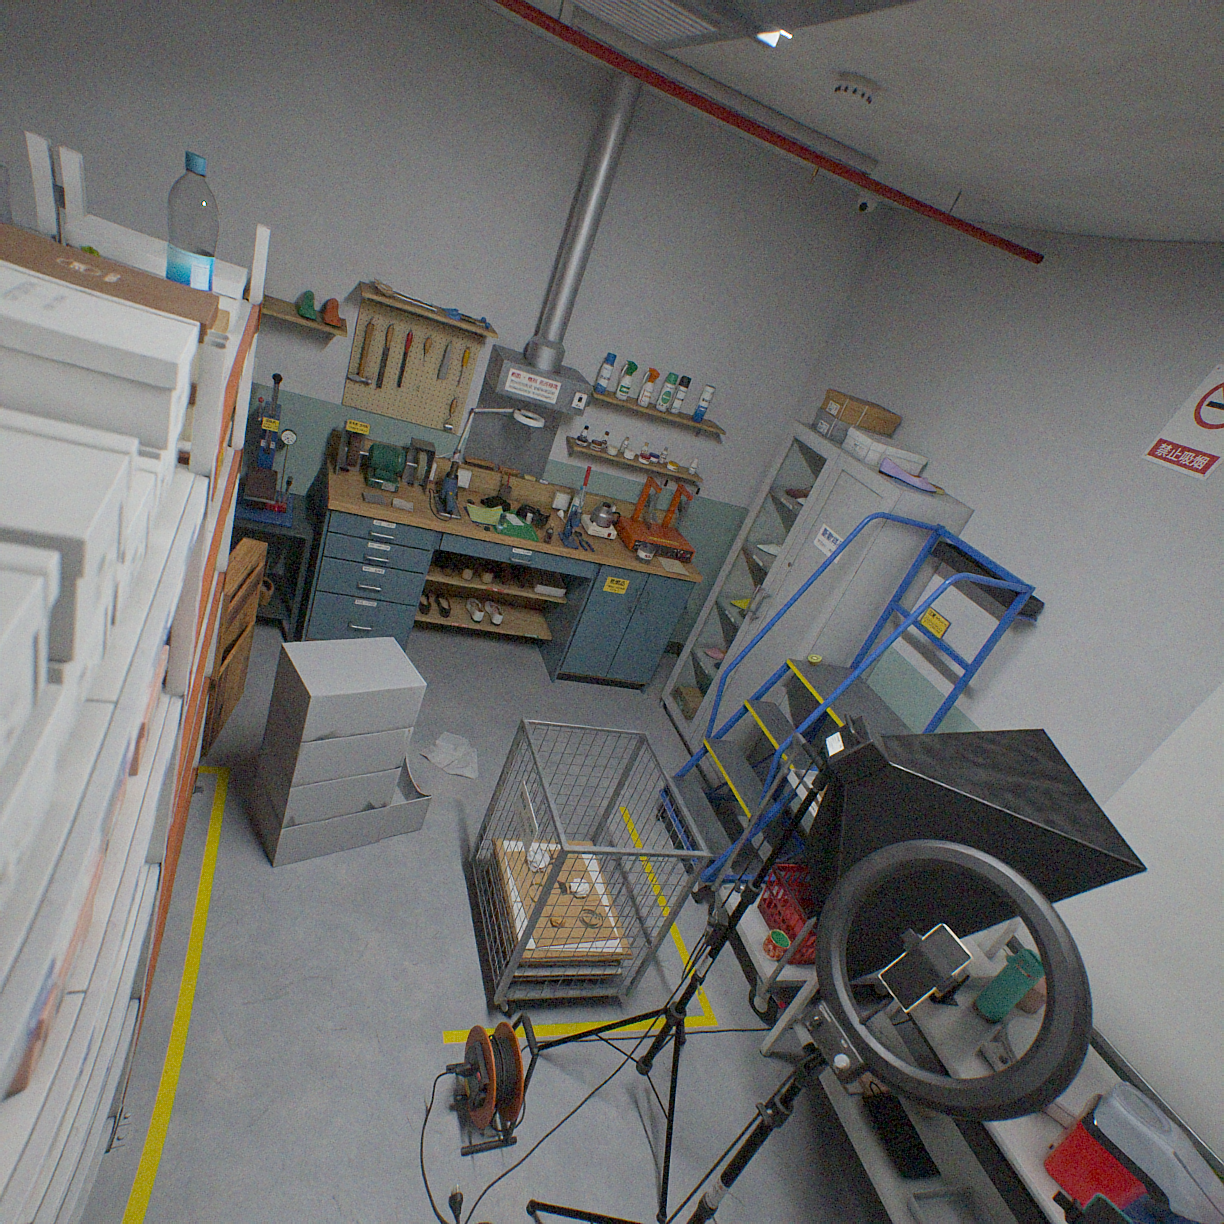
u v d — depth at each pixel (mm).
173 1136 2059
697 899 3336
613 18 1352
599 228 3726
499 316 3820
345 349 3721
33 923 541
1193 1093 2337
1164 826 2421
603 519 4233
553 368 3793
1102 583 2765
